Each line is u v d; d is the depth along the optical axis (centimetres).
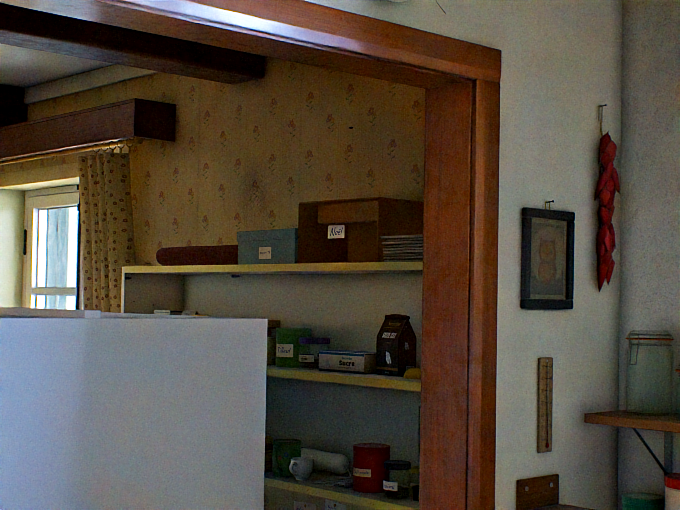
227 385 246.0
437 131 232.9
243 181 366.3
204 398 241.9
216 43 196.4
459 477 224.8
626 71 261.6
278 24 191.2
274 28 190.8
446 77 222.6
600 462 254.5
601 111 256.1
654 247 254.4
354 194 327.4
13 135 449.5
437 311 230.9
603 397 255.7
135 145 414.7
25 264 503.6
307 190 342.8
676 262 250.2
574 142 249.8
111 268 397.9
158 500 233.8
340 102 333.4
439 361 230.0
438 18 220.4
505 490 231.9
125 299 370.8
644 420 233.0
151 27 185.5
